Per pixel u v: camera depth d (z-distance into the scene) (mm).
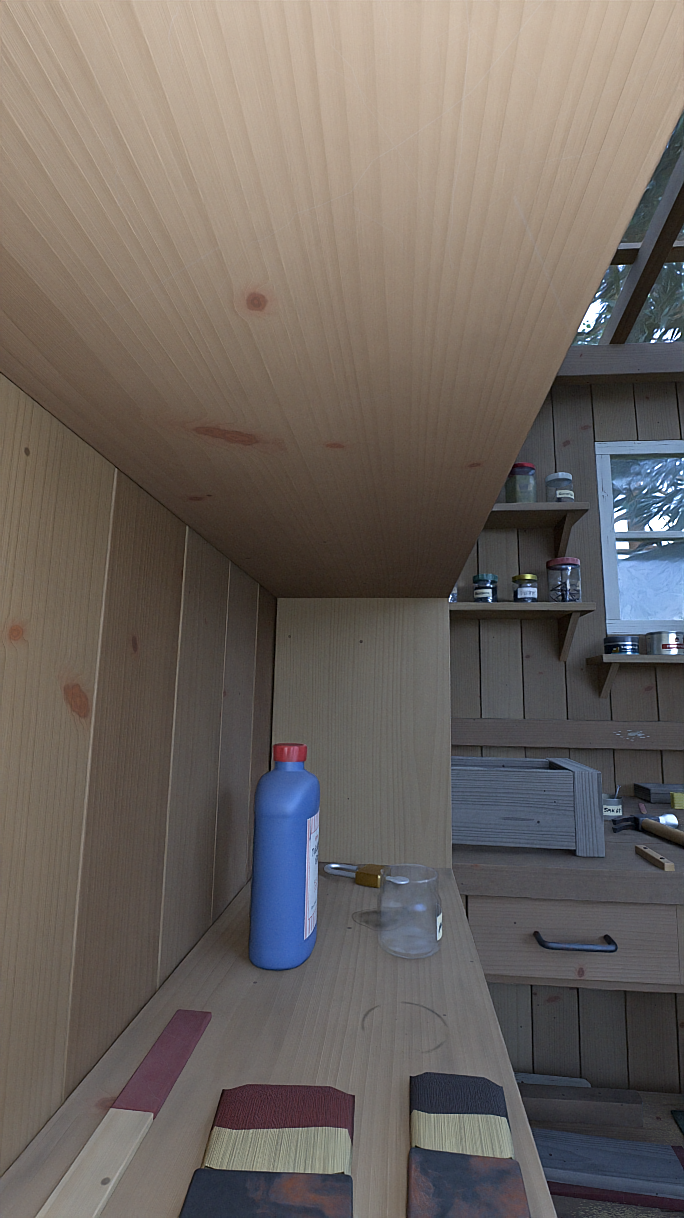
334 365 224
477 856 802
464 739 1365
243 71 117
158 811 396
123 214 153
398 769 710
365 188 144
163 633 404
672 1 102
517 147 132
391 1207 220
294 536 467
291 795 441
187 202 149
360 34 109
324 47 112
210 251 166
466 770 849
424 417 265
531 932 762
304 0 104
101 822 319
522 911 768
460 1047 327
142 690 371
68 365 226
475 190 144
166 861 410
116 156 136
